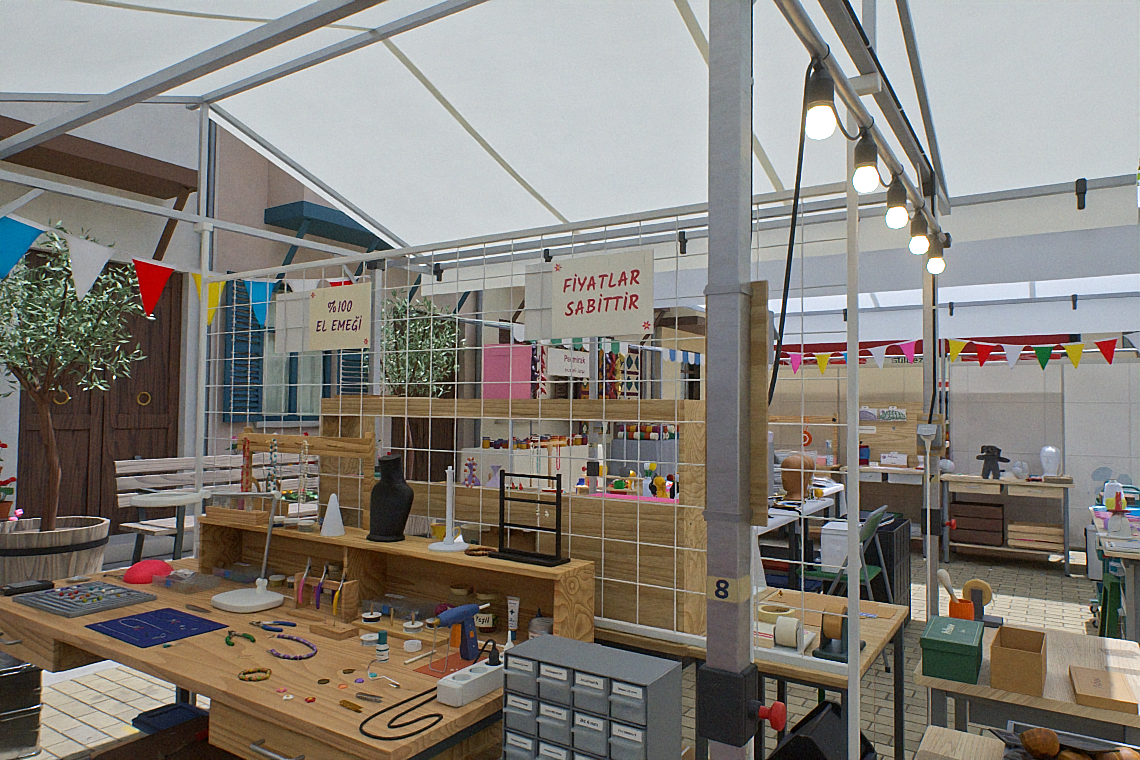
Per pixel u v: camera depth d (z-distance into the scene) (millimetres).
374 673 1610
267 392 7355
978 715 1679
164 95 2839
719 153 876
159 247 6100
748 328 880
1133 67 2021
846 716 1648
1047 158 2413
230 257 6820
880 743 3002
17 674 2771
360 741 1298
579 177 2984
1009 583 5820
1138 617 3185
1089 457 6620
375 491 2175
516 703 1416
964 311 5241
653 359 13779
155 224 6253
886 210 2788
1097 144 2314
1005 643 1722
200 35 2119
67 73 2299
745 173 877
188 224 6492
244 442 2546
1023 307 5046
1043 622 4750
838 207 2482
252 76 2764
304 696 1492
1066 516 6101
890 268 3246
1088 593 5527
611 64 2362
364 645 1808
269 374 7368
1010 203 2599
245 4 1910
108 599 2160
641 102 2497
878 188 2723
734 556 849
